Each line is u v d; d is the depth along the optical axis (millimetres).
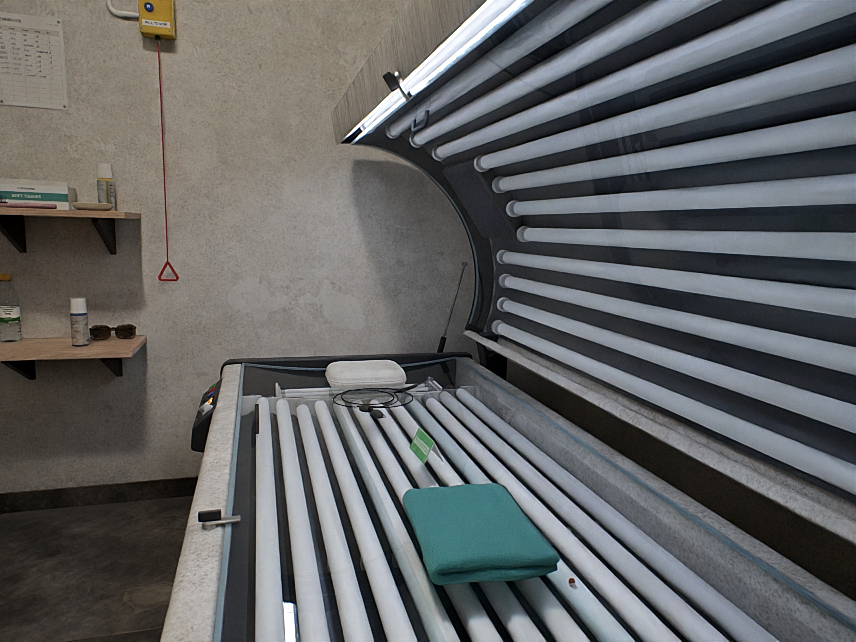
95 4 1946
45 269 2020
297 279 2242
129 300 2101
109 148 2016
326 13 2130
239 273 2184
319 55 2144
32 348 1876
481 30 893
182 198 2097
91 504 2162
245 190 2147
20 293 2012
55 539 1931
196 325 2172
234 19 2056
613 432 1735
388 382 1875
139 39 1991
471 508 1013
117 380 2131
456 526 950
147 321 2127
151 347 2144
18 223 1934
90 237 2040
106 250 2059
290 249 2218
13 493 2090
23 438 2081
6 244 1980
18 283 2006
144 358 2143
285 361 2077
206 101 2071
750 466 1033
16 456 2084
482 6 737
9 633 1499
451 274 2398
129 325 2072
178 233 2110
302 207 2207
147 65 2008
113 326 2101
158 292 2122
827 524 823
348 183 2238
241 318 2210
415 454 1331
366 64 1354
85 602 1621
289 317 2255
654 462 1559
